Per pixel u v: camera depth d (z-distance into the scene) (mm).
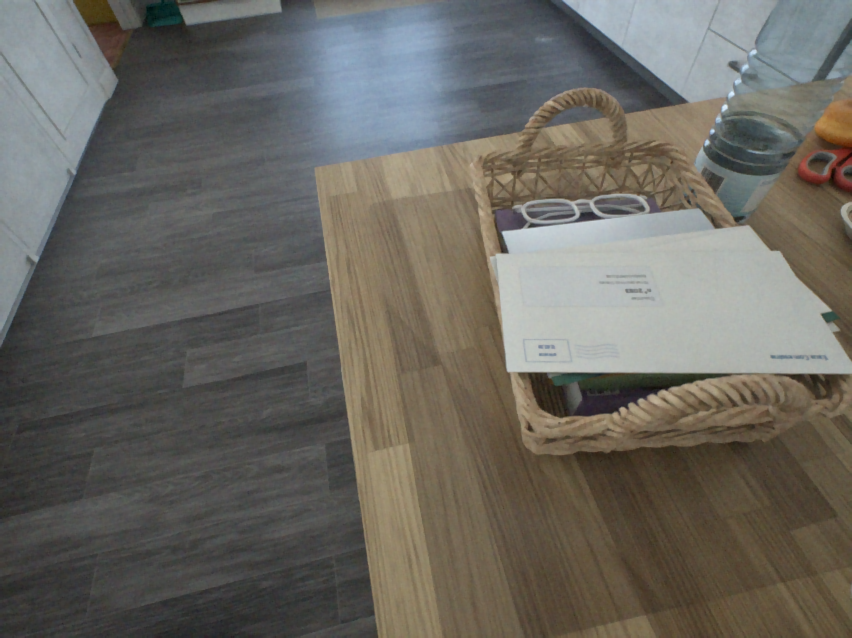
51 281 1768
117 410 1400
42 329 1618
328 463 1265
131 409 1400
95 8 3432
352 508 1187
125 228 1948
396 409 376
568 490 329
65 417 1393
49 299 1708
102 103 2631
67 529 1188
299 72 2818
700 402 228
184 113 2560
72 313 1658
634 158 461
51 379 1483
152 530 1176
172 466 1281
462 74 2697
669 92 2387
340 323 435
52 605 1081
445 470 342
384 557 307
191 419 1369
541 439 308
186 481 1252
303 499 1207
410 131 2328
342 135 2335
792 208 506
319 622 1035
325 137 2331
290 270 1743
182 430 1348
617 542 307
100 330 1602
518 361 293
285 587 1082
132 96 2721
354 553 1120
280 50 3040
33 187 1909
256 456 1287
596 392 324
